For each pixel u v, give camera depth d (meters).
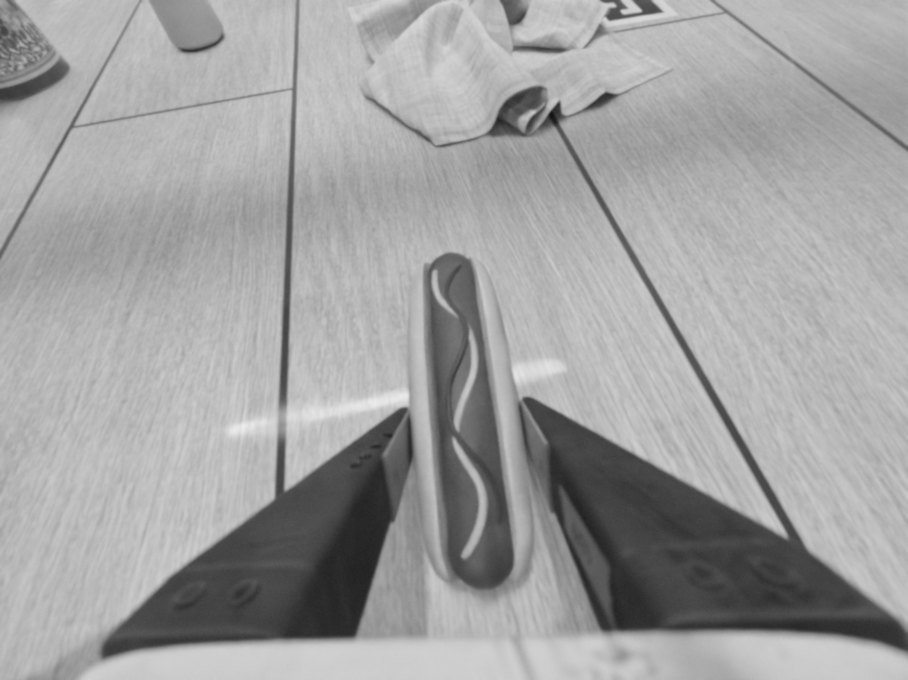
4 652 0.136
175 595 0.056
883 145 0.229
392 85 0.276
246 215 0.242
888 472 0.143
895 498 0.138
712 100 0.264
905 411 0.153
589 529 0.068
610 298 0.190
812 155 0.230
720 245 0.201
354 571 0.075
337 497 0.081
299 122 0.290
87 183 0.272
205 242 0.233
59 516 0.158
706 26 0.315
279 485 0.157
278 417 0.172
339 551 0.069
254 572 0.059
